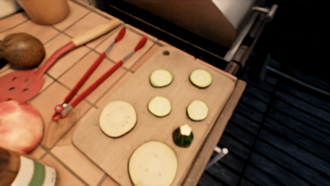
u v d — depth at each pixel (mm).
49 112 379
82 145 330
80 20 535
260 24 876
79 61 454
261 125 1363
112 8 634
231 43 473
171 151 317
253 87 1535
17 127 286
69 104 365
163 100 375
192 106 369
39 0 457
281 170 1192
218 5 427
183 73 425
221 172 1173
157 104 369
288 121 1382
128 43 494
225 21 440
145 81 409
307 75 1628
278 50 1797
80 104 392
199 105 371
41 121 329
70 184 311
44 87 410
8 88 394
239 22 452
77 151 340
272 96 1515
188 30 520
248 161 1215
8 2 518
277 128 1348
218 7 426
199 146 338
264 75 1537
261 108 1432
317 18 1633
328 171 1213
